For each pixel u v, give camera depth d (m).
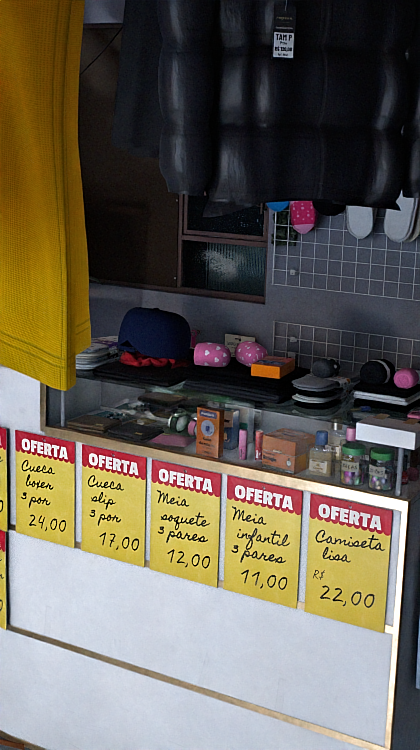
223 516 2.641
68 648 2.971
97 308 4.230
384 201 2.018
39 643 3.025
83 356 2.830
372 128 1.990
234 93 1.877
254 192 1.910
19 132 0.789
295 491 2.522
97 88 4.085
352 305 3.686
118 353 2.925
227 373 2.606
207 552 2.678
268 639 2.637
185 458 2.665
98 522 2.837
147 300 4.105
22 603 3.032
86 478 2.832
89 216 4.205
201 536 2.678
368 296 3.652
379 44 1.951
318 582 2.533
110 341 2.917
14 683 3.102
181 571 2.728
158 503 2.728
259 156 1.899
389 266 3.596
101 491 2.814
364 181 1.993
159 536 2.744
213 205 1.934
